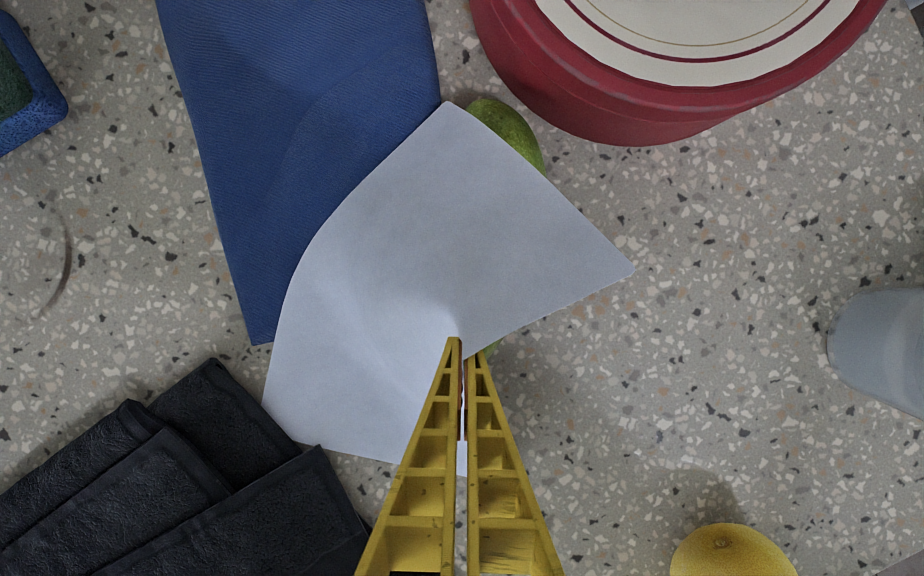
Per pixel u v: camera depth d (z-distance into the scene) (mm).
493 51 256
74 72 270
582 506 287
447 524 107
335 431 281
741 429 286
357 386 280
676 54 206
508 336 281
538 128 276
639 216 279
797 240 281
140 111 272
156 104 272
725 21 206
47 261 275
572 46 205
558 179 277
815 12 206
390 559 113
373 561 101
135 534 264
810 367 285
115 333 278
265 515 265
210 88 263
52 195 273
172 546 260
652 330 283
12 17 264
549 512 287
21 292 276
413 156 254
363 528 276
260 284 275
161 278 277
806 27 206
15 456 281
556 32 205
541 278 175
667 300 282
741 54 206
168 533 260
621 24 205
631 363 283
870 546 291
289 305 275
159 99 272
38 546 263
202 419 273
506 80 266
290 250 274
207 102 262
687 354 284
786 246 281
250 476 275
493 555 111
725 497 288
